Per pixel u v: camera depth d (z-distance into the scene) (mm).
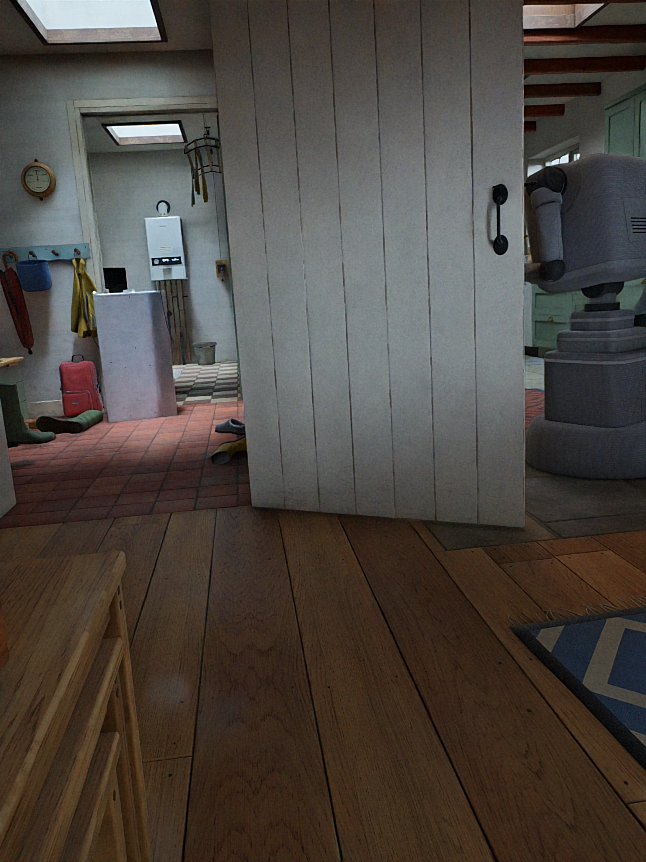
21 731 369
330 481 2288
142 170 7912
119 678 606
